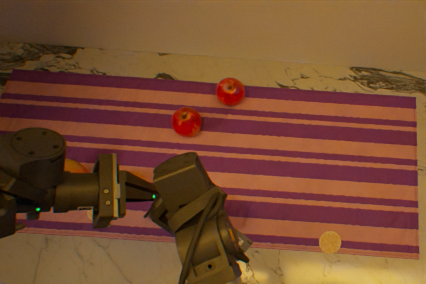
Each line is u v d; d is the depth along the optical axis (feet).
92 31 3.534
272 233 3.145
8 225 1.647
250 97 3.620
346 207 3.249
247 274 3.020
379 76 3.760
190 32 3.461
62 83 3.610
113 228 3.118
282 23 3.275
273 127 3.510
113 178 1.934
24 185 1.576
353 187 3.318
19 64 3.676
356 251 3.113
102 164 1.928
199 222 1.515
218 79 3.686
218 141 3.439
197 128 3.334
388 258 3.103
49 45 3.769
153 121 3.492
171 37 3.544
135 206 3.192
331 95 3.658
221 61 3.765
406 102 3.656
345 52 3.591
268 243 3.114
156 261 3.035
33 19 3.428
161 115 3.518
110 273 2.989
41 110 3.497
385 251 3.121
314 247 3.114
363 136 3.506
